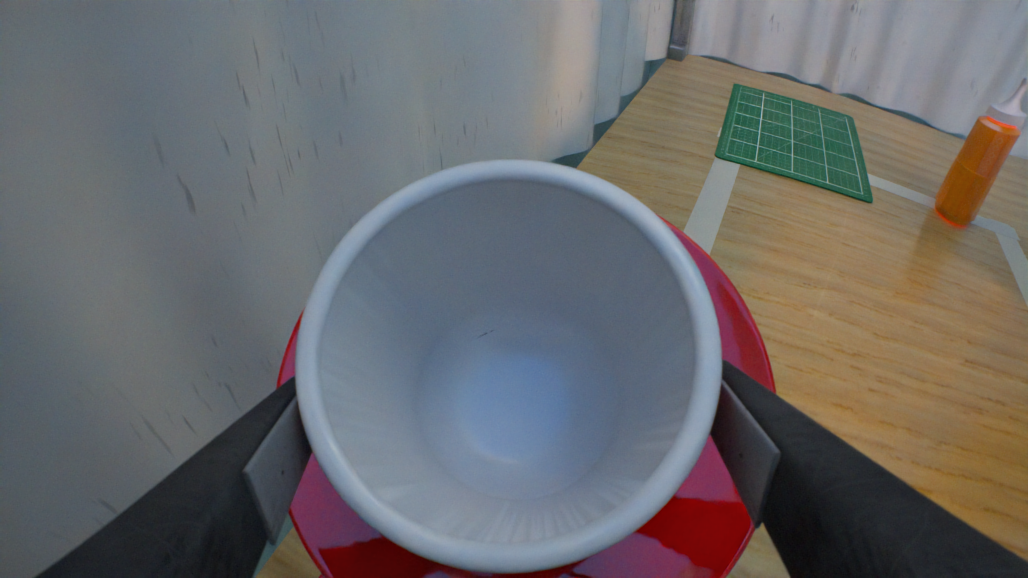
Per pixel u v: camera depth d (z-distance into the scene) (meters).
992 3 0.661
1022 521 0.298
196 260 0.230
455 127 0.420
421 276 0.122
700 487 0.148
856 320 0.453
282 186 0.265
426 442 0.136
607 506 0.087
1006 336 0.433
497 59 0.415
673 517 0.145
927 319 0.453
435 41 0.360
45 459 0.162
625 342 0.128
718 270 0.168
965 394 0.384
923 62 0.780
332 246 0.339
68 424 0.165
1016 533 0.293
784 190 0.613
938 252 0.534
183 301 0.236
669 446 0.087
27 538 0.165
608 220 0.106
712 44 0.958
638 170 0.633
